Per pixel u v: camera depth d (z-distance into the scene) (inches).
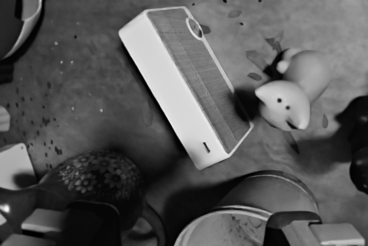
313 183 13.49
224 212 10.29
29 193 14.11
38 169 19.26
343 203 13.25
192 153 11.40
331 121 12.57
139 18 10.76
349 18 11.37
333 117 12.50
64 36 15.98
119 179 14.04
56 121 17.67
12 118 18.91
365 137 10.32
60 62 16.50
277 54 12.63
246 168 14.40
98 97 16.22
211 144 11.04
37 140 18.62
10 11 13.44
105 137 16.74
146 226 17.38
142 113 15.49
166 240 14.55
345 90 12.08
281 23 12.27
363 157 8.30
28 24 14.34
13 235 2.90
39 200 14.80
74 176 13.28
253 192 11.84
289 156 13.55
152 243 17.57
